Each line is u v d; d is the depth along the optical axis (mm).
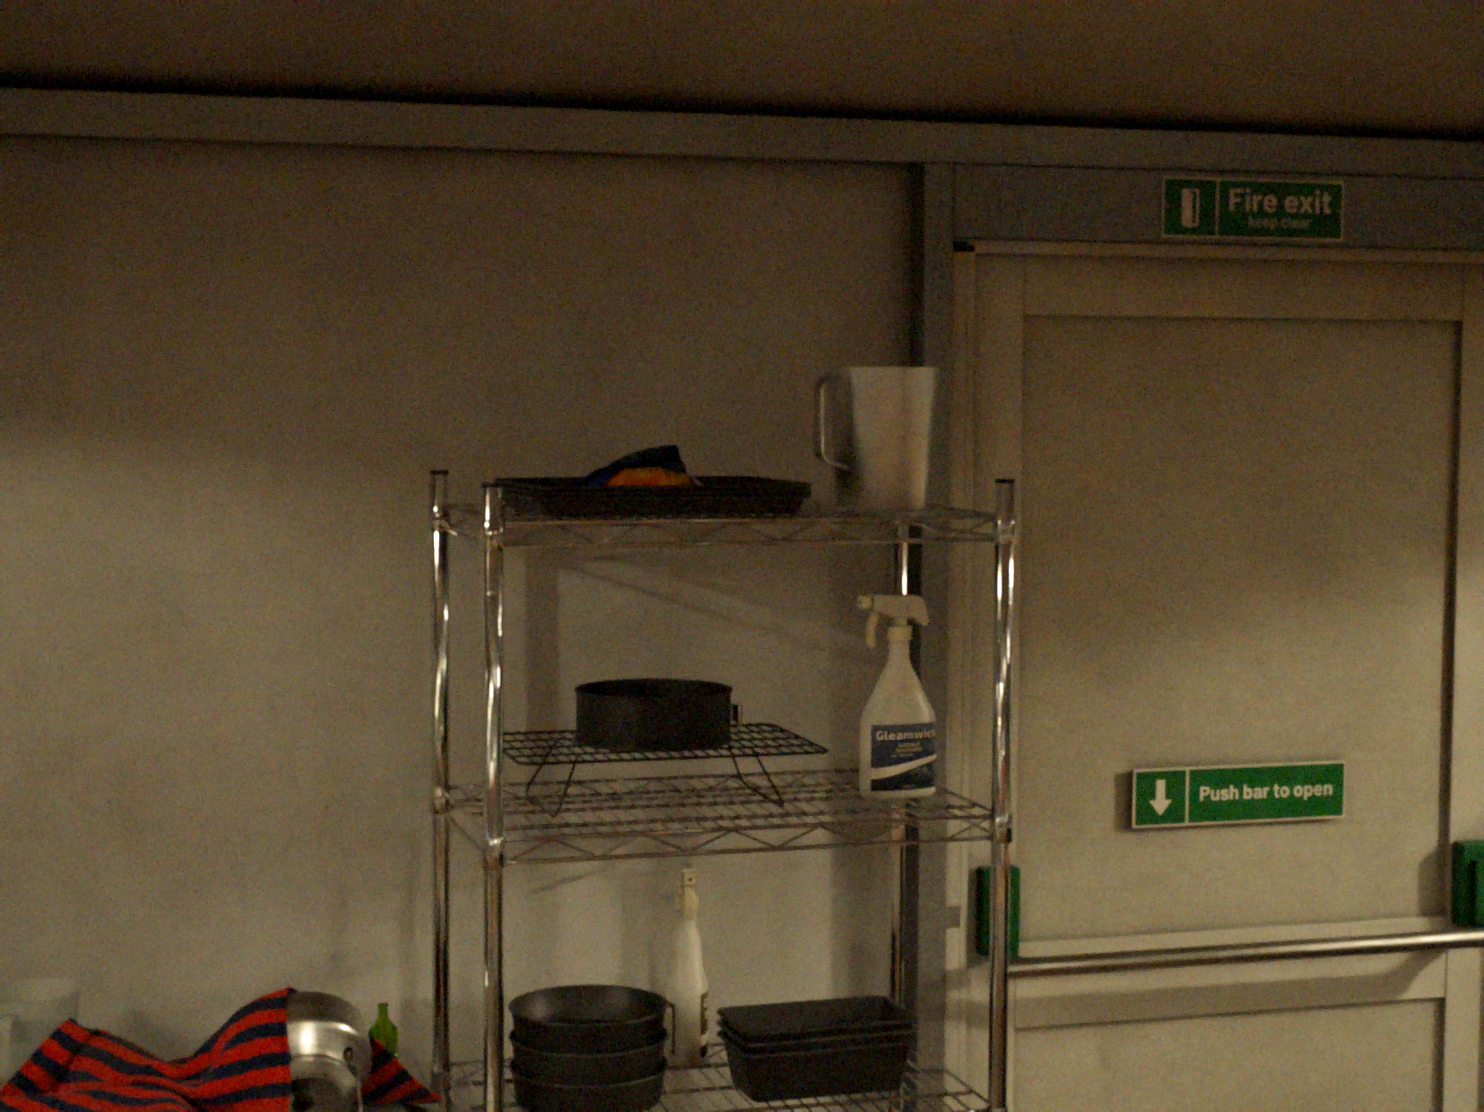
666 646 3542
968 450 3594
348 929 3434
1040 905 3712
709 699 3137
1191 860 3778
